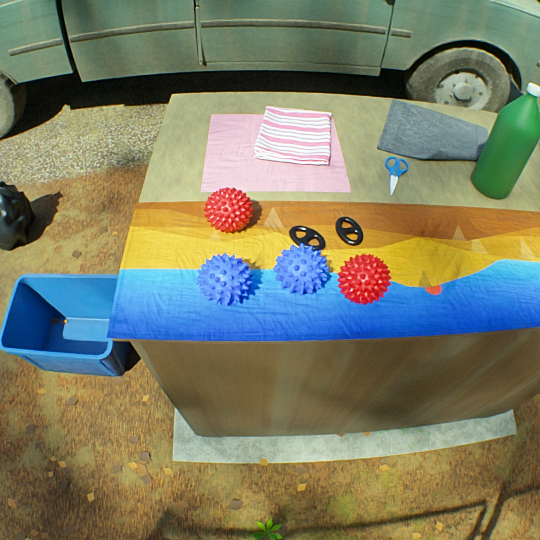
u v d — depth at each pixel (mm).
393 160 942
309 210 831
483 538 1204
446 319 685
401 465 1443
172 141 966
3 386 1570
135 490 1357
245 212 745
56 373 1638
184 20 2059
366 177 900
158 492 1360
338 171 907
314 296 710
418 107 1101
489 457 1435
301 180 884
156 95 2997
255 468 1443
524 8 1842
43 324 1726
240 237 784
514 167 786
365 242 784
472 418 1463
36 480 1327
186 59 2323
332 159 932
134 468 1414
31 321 1626
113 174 2414
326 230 800
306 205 839
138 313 680
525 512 1250
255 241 779
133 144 2598
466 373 931
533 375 1032
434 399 1117
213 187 866
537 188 919
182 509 1324
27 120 2864
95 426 1508
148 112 2841
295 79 3171
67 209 2234
